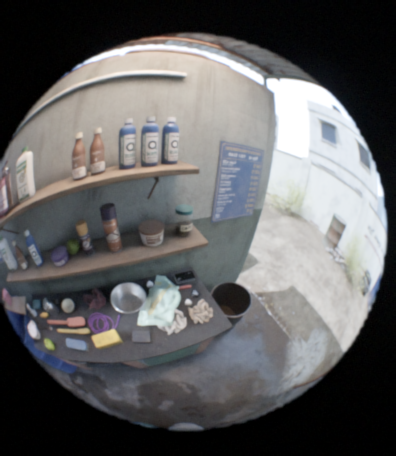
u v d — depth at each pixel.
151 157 0.469
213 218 0.928
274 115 0.671
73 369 0.553
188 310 0.786
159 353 0.550
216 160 0.731
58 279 0.661
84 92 0.256
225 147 0.701
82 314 0.636
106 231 0.552
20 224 0.378
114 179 0.401
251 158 0.801
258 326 1.394
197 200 0.819
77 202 0.542
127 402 0.466
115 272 0.837
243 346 1.197
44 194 0.317
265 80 0.487
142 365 0.832
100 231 0.670
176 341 0.620
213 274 1.277
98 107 0.353
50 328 0.436
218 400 0.608
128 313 0.725
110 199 0.616
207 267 1.181
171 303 0.789
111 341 0.518
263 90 0.524
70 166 0.443
